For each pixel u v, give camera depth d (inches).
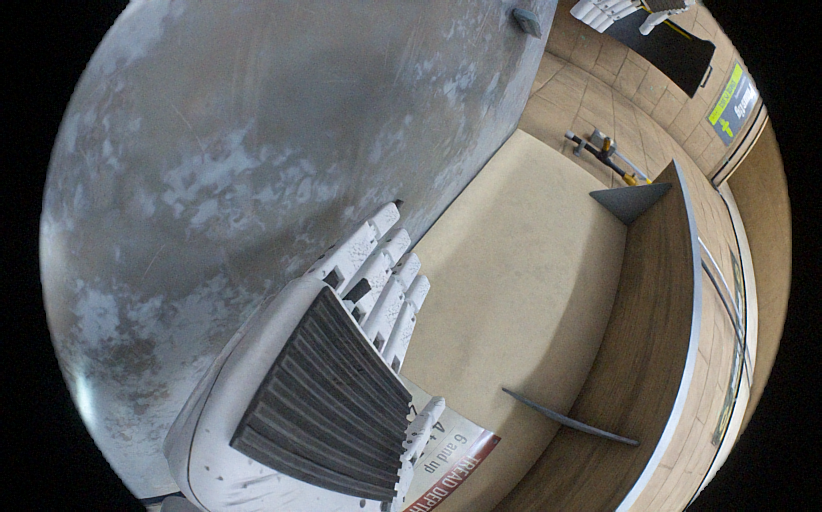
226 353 2.00
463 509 8.11
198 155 2.52
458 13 4.85
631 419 5.75
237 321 5.42
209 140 2.56
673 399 3.97
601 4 3.18
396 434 2.90
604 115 30.68
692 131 27.44
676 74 17.83
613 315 13.51
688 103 23.03
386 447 2.61
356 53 3.82
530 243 16.79
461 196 18.56
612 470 4.18
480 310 14.57
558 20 37.02
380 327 4.37
